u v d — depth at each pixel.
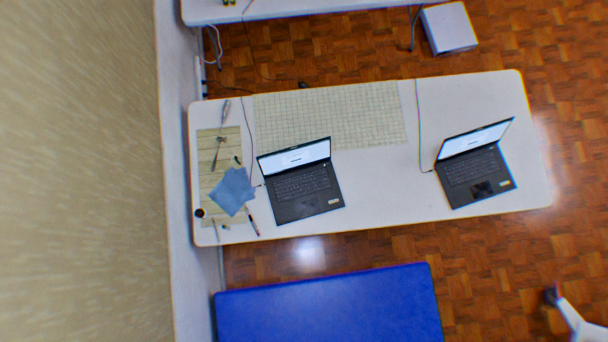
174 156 1.905
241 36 3.012
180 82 2.215
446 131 2.067
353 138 2.062
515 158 2.031
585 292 2.570
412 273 2.169
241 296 2.152
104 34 1.316
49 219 0.887
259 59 2.967
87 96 1.144
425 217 1.968
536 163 2.024
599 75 2.915
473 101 2.103
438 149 2.045
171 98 1.991
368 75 2.930
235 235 1.957
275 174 1.985
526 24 3.014
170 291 1.606
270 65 2.955
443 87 2.122
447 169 2.004
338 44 2.989
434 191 1.997
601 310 2.543
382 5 2.268
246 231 1.961
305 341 2.094
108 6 1.379
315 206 1.969
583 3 3.053
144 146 1.548
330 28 3.020
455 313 2.551
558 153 2.783
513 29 3.005
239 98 2.119
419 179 2.011
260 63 2.960
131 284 1.258
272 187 1.993
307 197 1.980
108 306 1.093
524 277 2.596
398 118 2.084
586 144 2.796
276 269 2.625
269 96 2.119
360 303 2.136
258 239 1.952
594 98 2.874
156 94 1.786
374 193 1.997
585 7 3.045
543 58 2.949
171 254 1.651
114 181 1.244
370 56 2.964
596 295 2.565
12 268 0.749
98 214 1.113
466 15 2.930
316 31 3.015
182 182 1.979
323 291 2.152
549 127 2.827
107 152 1.223
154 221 1.541
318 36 3.005
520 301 2.563
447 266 2.618
